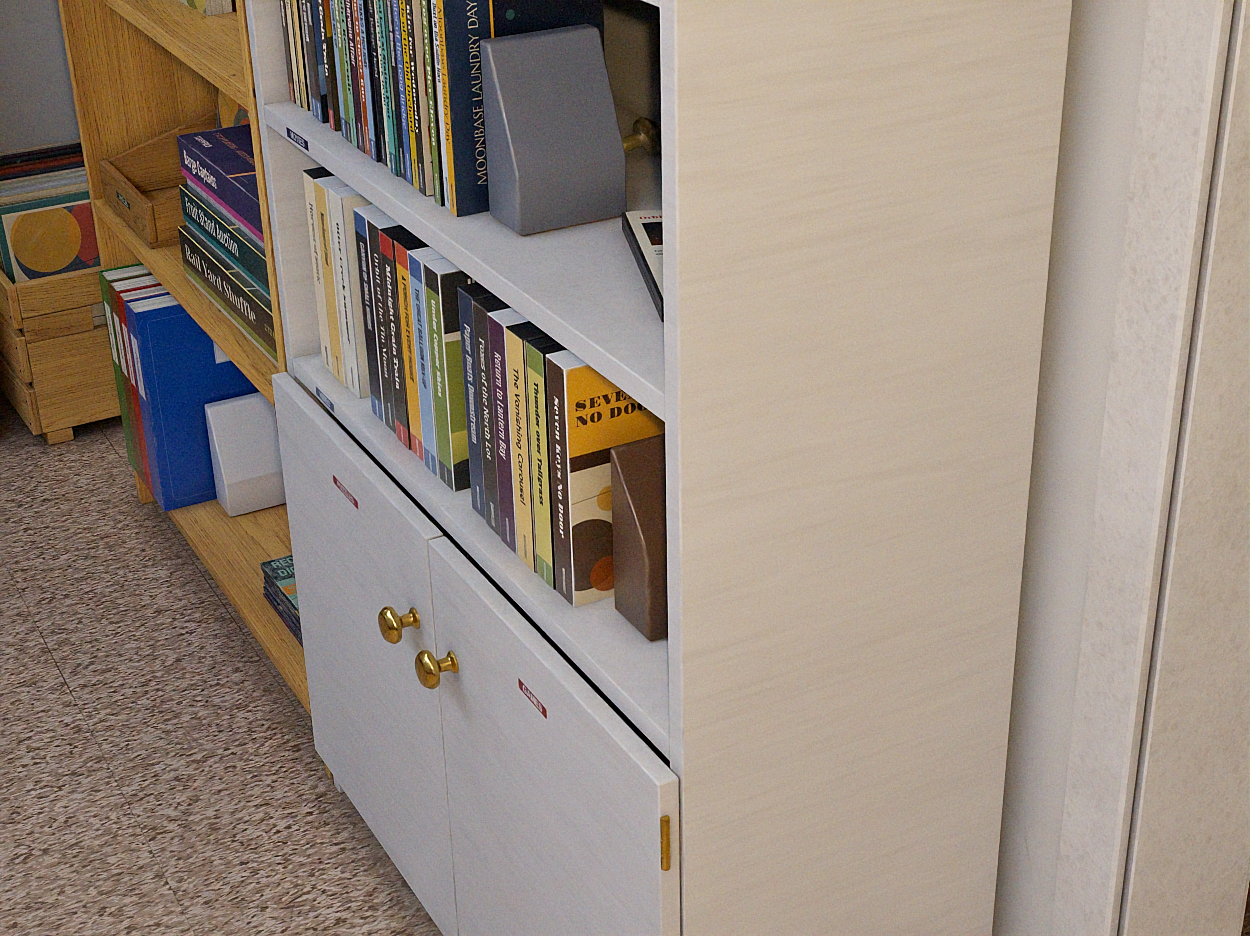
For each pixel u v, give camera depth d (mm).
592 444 1394
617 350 1238
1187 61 1120
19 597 2541
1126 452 1251
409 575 1657
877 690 1345
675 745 1282
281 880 2003
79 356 2922
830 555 1270
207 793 2142
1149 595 1269
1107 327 1259
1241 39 1098
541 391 1399
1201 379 1199
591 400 1378
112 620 2483
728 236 1124
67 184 3003
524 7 1434
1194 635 1300
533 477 1453
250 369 2043
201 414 2559
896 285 1204
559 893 1507
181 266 2324
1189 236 1154
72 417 2955
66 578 2584
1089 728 1358
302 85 1743
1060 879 1436
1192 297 1174
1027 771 1465
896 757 1383
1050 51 1189
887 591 1310
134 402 2592
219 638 2437
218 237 2151
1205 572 1279
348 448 1749
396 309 1637
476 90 1442
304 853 2042
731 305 1146
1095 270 1256
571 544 1422
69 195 2966
